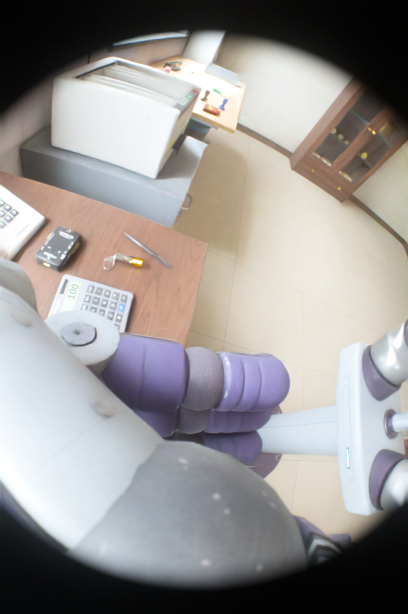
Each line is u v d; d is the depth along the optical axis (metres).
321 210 2.671
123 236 0.561
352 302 2.124
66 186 0.755
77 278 0.458
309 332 1.726
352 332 1.943
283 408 1.390
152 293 0.530
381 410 0.567
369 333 2.052
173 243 0.608
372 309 2.243
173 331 0.512
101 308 0.458
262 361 0.061
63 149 0.675
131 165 0.707
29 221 0.456
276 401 0.059
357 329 1.992
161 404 0.050
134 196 0.770
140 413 0.061
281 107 2.450
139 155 0.673
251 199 2.151
